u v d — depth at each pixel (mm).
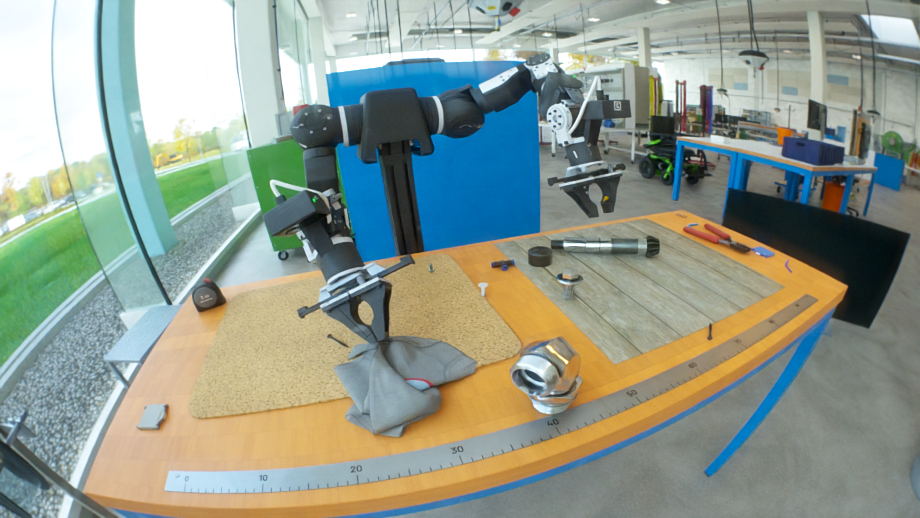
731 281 539
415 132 681
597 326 472
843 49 6996
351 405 364
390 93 627
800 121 14261
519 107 1681
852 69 9265
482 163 1769
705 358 376
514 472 285
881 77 7670
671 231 777
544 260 647
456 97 708
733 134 6267
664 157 4465
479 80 1564
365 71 1402
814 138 7349
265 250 3116
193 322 530
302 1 7796
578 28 16957
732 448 745
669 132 4522
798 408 961
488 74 1560
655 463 945
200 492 225
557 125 552
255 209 4476
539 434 313
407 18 11898
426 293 590
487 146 1734
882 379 870
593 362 406
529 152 1810
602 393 356
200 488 229
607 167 571
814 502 554
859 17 4519
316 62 10469
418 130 682
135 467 229
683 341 416
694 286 539
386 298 442
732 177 2845
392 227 818
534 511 854
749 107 17683
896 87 7012
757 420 667
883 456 534
